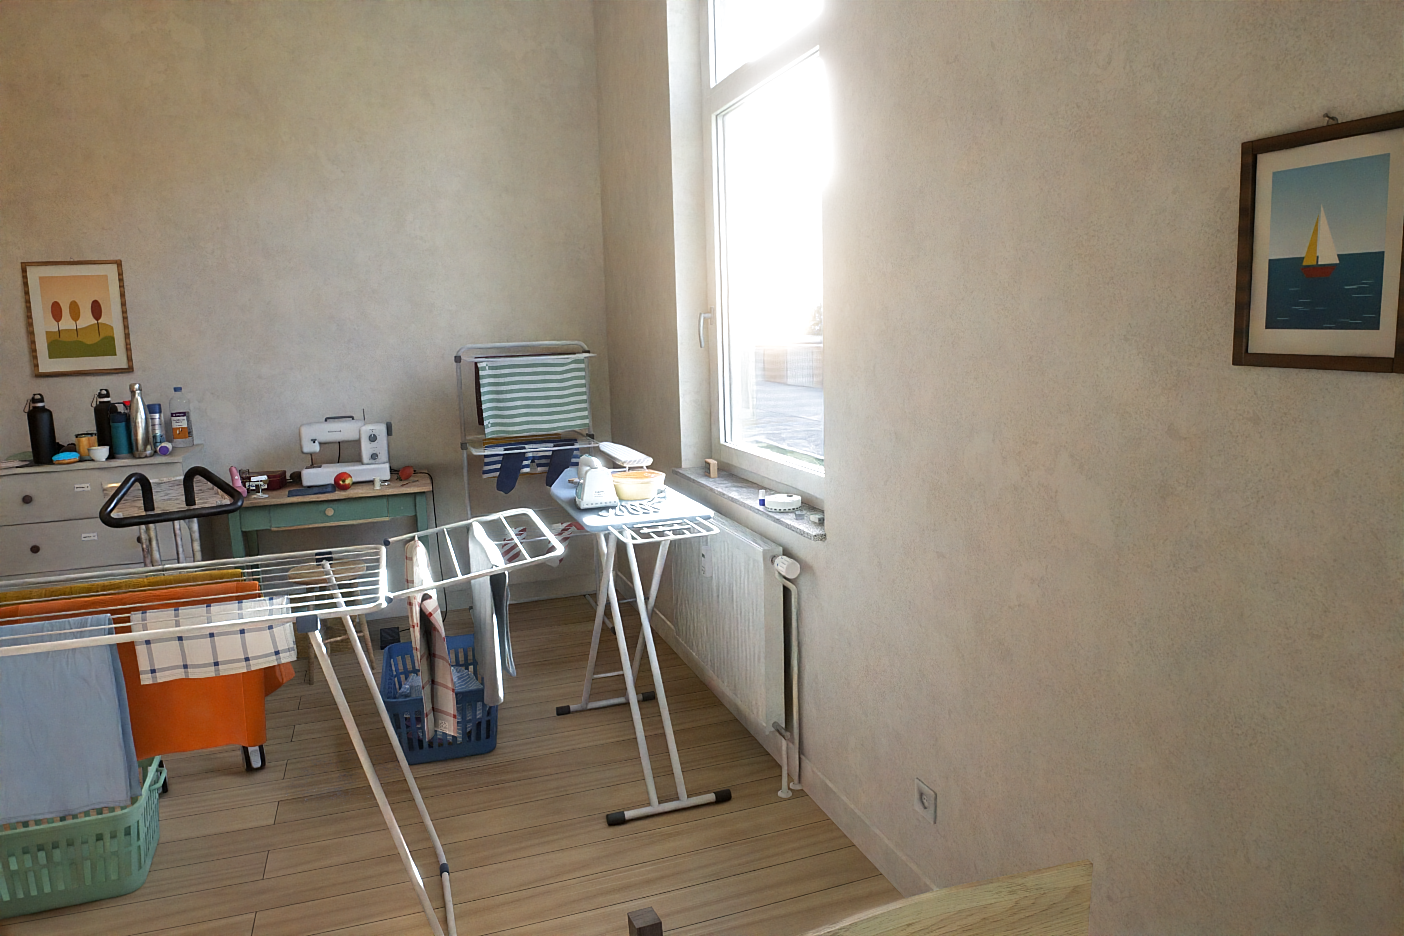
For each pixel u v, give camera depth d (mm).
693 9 3404
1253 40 1149
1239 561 1245
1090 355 1487
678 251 3521
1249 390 1208
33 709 1660
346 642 4019
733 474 3464
